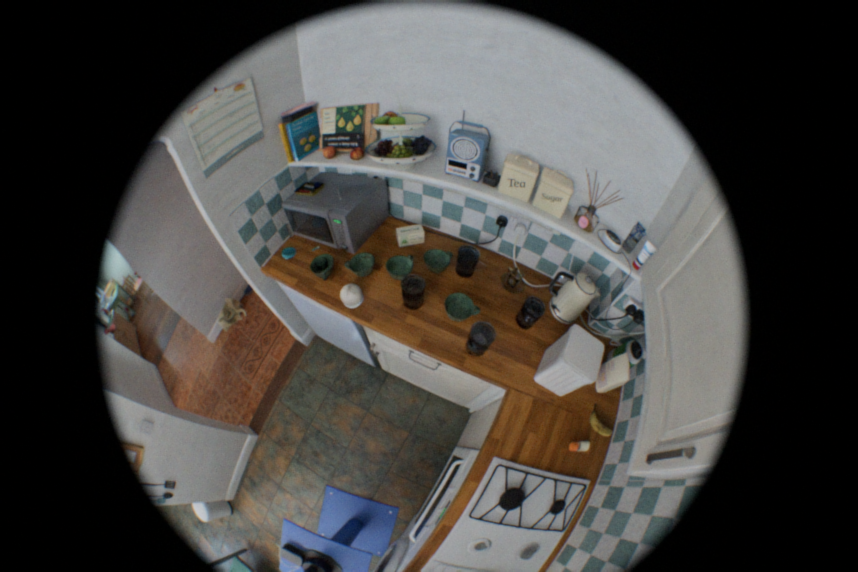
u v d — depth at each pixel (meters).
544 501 0.629
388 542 1.153
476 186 0.739
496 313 1.001
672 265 0.388
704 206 0.196
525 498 0.614
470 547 0.549
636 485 0.402
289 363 1.790
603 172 0.537
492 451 0.751
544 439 0.761
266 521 1.095
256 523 1.055
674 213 0.371
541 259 1.052
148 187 0.496
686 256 0.313
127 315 1.744
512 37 0.239
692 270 0.286
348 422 1.614
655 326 0.446
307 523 1.172
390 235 1.191
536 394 0.845
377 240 1.174
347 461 1.476
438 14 0.213
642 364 0.740
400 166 0.778
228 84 0.264
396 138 0.789
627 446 0.594
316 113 0.754
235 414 1.534
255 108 0.481
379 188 1.020
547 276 1.105
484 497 0.660
